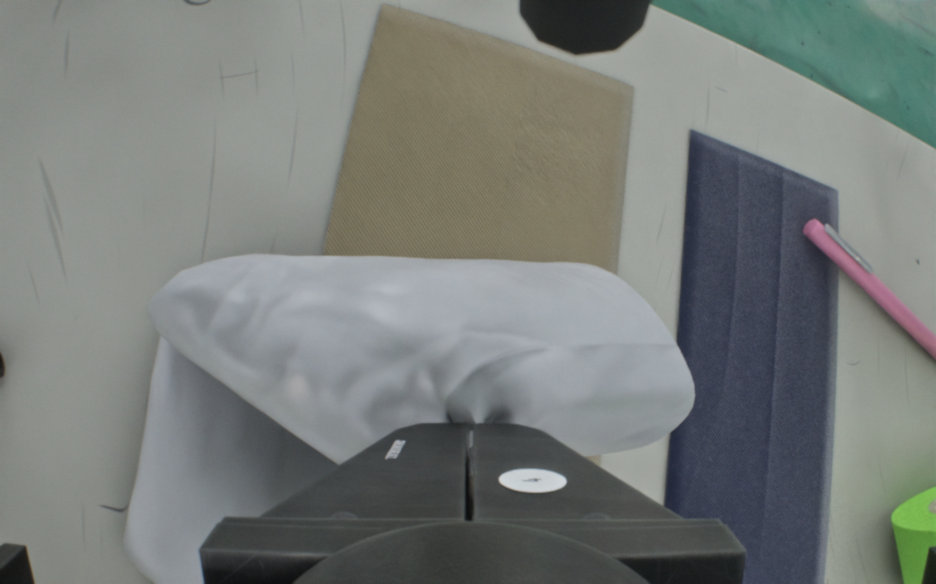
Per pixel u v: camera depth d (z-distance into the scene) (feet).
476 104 0.920
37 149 0.642
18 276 0.627
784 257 1.156
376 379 0.585
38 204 0.642
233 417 0.703
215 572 0.290
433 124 0.888
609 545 0.329
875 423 1.231
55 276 0.650
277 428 0.734
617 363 0.691
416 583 0.221
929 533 1.026
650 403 0.720
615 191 1.012
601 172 1.004
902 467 1.258
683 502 1.014
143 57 0.711
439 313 0.606
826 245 1.175
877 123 1.333
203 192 0.744
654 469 1.002
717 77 1.138
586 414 0.642
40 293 0.640
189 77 0.740
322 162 0.819
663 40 1.092
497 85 0.938
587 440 0.686
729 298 1.091
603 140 1.011
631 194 1.031
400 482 0.447
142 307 0.701
